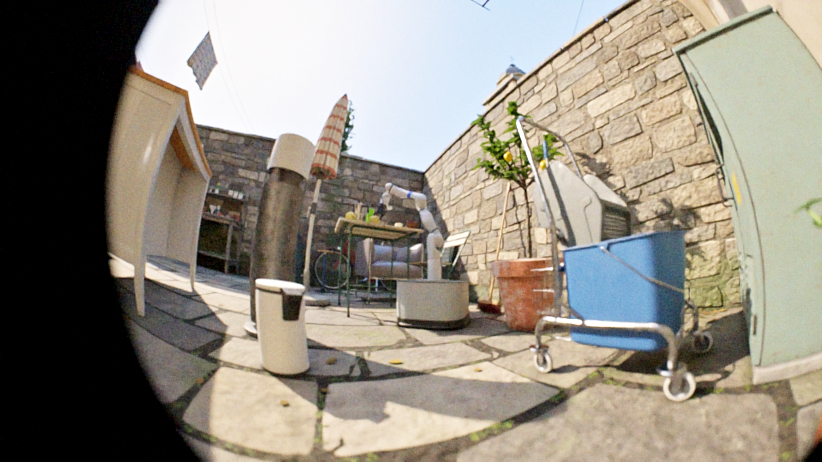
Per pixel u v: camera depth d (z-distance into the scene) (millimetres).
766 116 304
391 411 372
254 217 2607
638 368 543
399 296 1347
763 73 292
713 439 142
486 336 1156
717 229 967
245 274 2279
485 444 292
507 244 2393
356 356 680
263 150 2883
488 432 334
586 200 698
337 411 308
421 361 740
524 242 2202
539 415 393
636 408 340
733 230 885
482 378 618
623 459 195
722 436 135
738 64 350
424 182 4887
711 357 433
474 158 3248
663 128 1297
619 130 1571
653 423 266
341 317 1293
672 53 1226
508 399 480
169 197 460
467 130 3567
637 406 346
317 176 1903
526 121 1027
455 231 3376
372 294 3107
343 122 2154
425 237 4325
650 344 435
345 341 825
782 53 224
